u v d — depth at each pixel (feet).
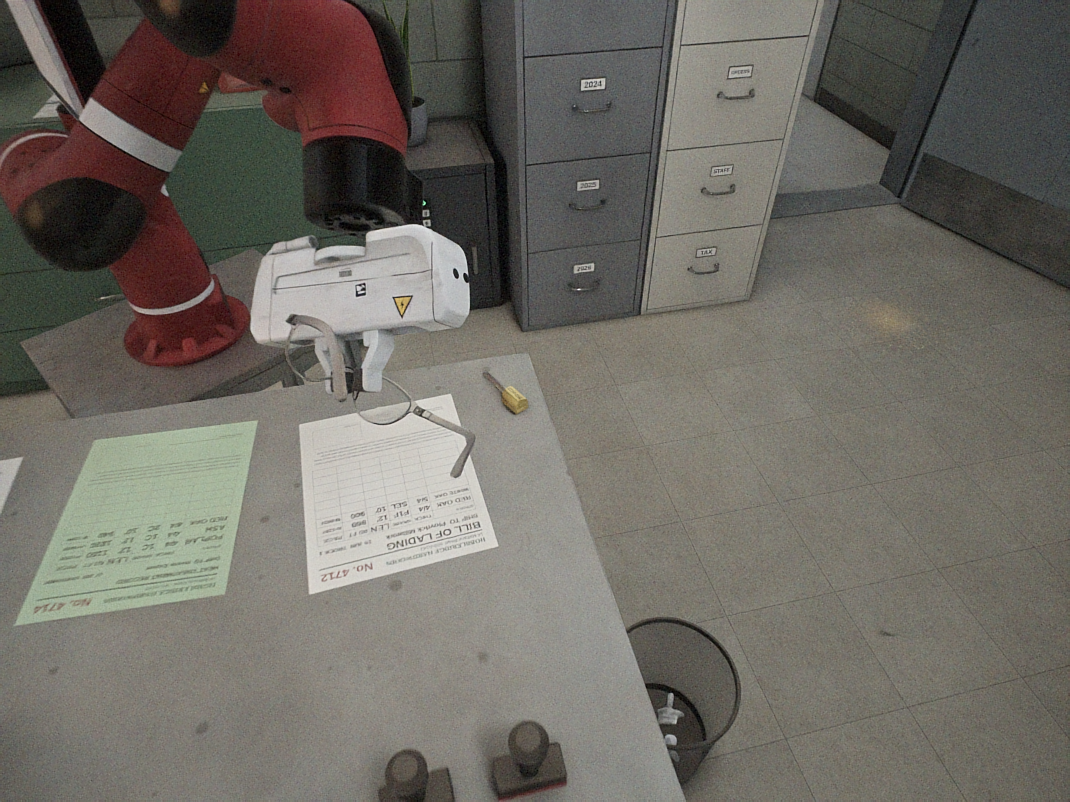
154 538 2.600
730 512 6.347
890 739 4.833
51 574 2.484
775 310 8.768
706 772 4.681
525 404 3.106
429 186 7.578
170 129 2.623
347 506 2.708
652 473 6.712
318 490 2.771
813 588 5.742
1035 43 8.488
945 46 9.725
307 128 1.730
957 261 9.629
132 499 2.743
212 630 2.316
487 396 3.192
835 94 13.795
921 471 6.706
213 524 2.647
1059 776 4.645
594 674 2.192
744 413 7.341
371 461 2.888
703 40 6.552
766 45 6.724
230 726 2.079
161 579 2.465
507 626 2.319
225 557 2.533
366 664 2.222
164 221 3.422
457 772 1.977
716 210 7.896
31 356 3.763
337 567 2.497
